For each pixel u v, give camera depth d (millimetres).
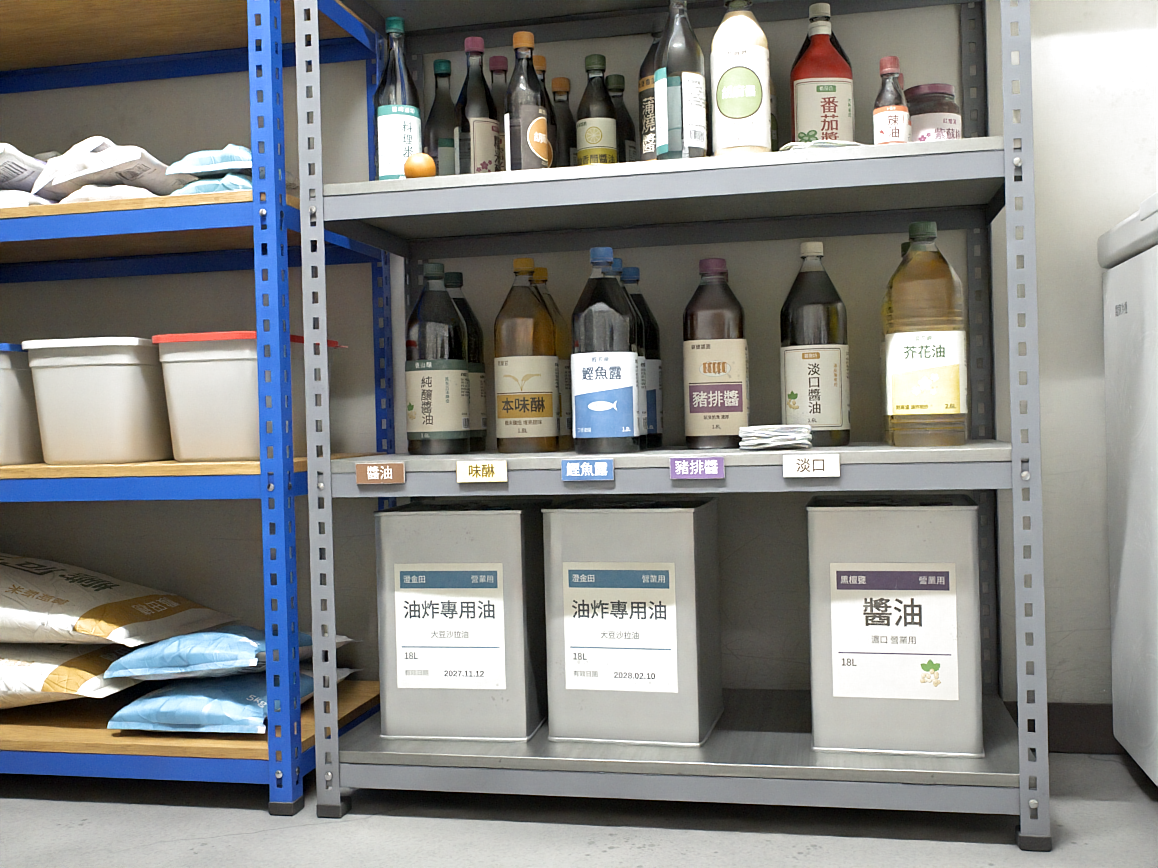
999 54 1987
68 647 2046
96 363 1893
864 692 1661
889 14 2024
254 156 1760
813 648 1678
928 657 1639
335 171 2236
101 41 2172
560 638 1764
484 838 1646
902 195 1860
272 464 1760
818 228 2037
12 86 2359
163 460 2025
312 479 1747
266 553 1764
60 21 2060
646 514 1727
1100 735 1962
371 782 1737
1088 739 1966
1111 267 1890
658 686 1727
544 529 1770
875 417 2036
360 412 2231
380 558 1801
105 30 2113
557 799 1807
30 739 1859
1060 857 1521
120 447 1907
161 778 1808
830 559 1670
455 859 1570
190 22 2083
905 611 1646
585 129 1870
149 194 1897
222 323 2288
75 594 2017
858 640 1662
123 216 1810
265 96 1756
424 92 2197
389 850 1610
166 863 1584
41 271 2351
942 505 1661
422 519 1788
